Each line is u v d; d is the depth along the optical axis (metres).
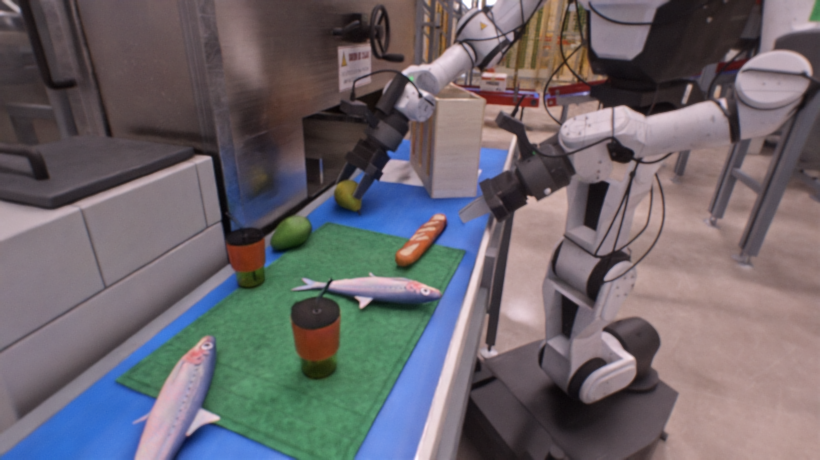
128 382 0.521
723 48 0.868
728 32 0.844
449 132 1.040
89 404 0.495
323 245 0.852
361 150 1.001
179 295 0.714
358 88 1.293
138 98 0.770
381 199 1.091
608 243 1.019
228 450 0.446
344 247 0.846
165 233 0.666
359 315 0.651
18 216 0.503
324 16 1.033
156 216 0.645
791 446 1.355
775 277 2.289
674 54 0.793
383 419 0.485
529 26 8.561
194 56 0.692
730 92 5.162
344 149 1.499
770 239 2.709
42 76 0.751
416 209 1.038
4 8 1.878
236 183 0.806
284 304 0.672
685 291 2.147
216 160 0.761
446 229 0.940
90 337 0.569
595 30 0.879
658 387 1.343
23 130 1.769
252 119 0.825
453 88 1.200
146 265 0.643
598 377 1.168
